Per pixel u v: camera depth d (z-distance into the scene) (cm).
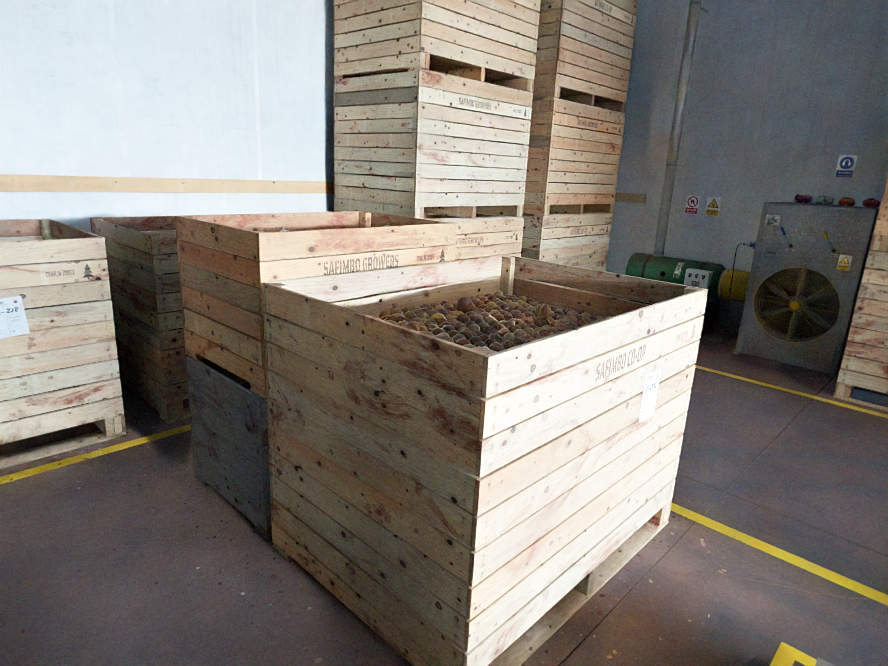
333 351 203.3
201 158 493.3
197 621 219.7
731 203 668.6
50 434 357.6
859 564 273.0
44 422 327.0
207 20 472.6
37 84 401.5
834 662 215.8
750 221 657.7
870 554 280.9
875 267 455.2
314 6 537.6
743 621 233.7
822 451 388.1
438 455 173.1
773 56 616.1
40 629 212.4
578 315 286.7
